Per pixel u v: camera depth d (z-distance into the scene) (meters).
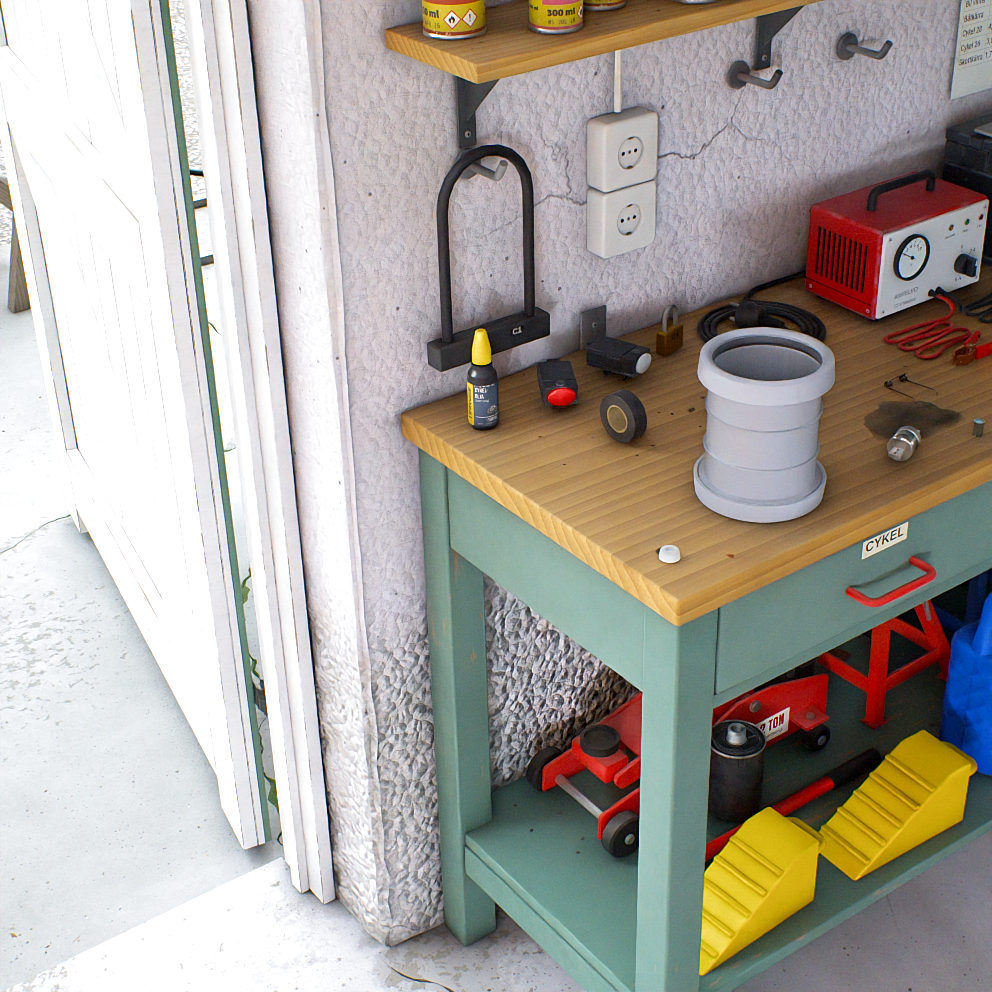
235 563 2.297
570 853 2.245
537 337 2.005
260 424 2.090
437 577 2.088
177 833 2.608
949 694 2.365
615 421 1.915
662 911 1.896
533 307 1.993
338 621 2.157
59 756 2.774
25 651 3.030
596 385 2.035
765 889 2.082
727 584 1.672
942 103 2.350
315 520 2.110
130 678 2.953
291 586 2.180
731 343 1.773
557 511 1.787
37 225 3.003
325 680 2.254
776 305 2.203
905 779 2.238
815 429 1.738
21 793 2.697
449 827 2.299
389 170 1.847
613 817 2.215
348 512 2.018
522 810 2.320
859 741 2.429
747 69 2.092
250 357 2.046
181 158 2.001
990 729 2.314
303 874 2.473
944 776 2.214
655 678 1.752
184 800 2.673
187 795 2.683
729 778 2.242
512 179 1.953
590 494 1.815
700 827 1.855
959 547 1.935
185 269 2.068
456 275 1.963
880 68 2.247
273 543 2.179
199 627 2.423
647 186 2.034
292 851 2.458
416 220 1.896
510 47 1.692
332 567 2.110
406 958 2.374
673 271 2.172
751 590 1.700
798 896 2.128
